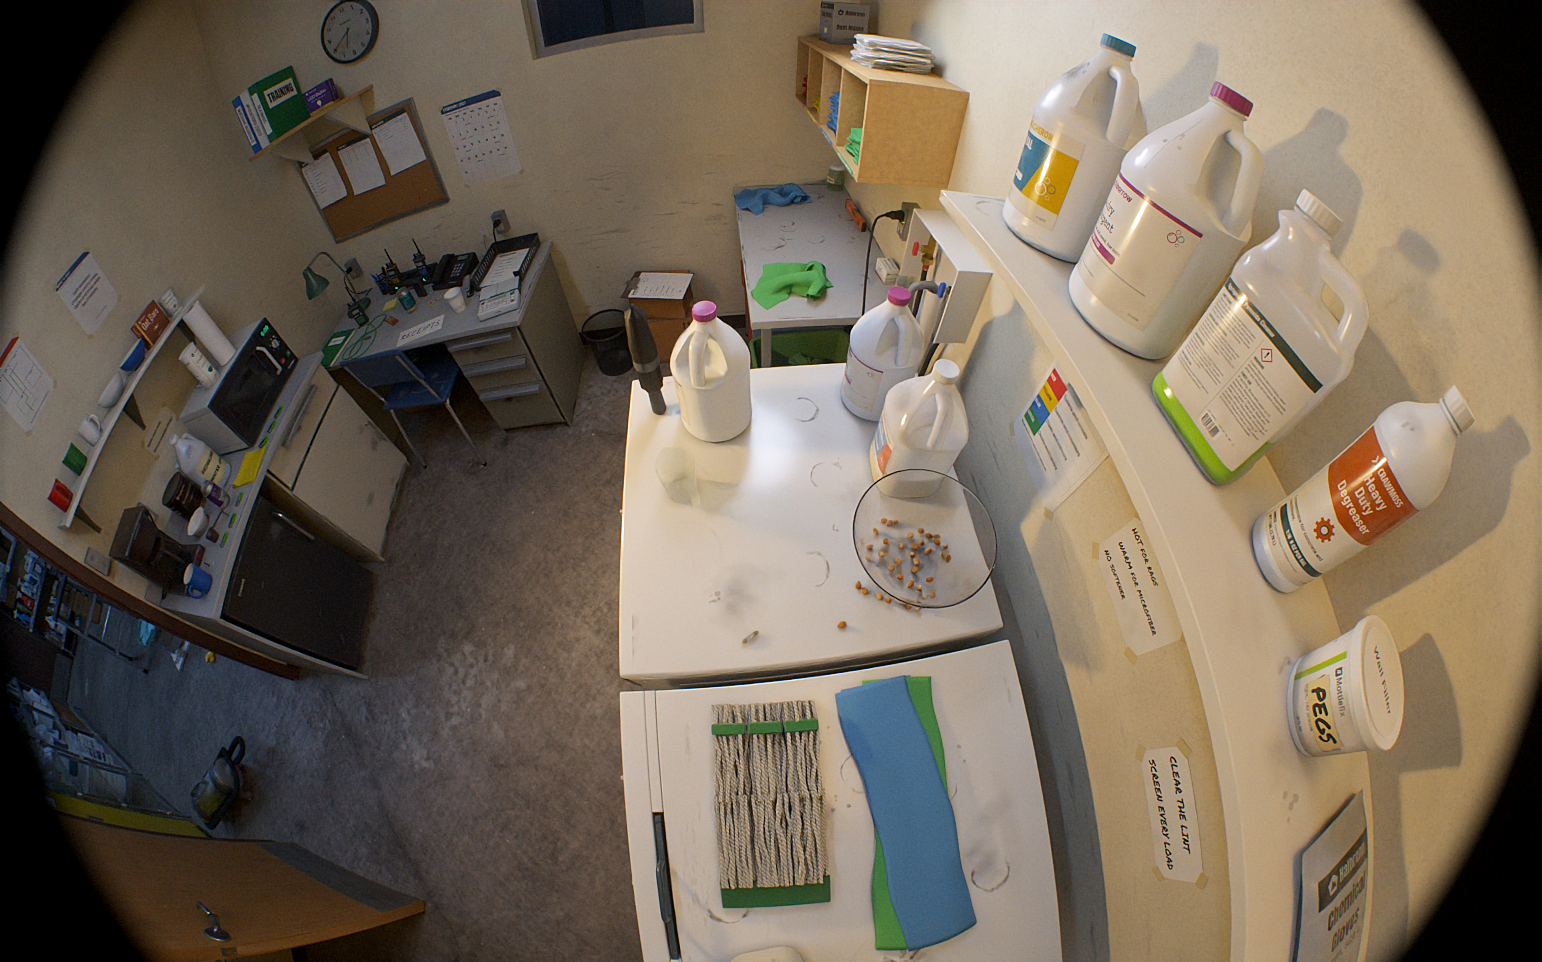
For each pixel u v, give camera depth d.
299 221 1.385
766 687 0.715
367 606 1.662
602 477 2.084
